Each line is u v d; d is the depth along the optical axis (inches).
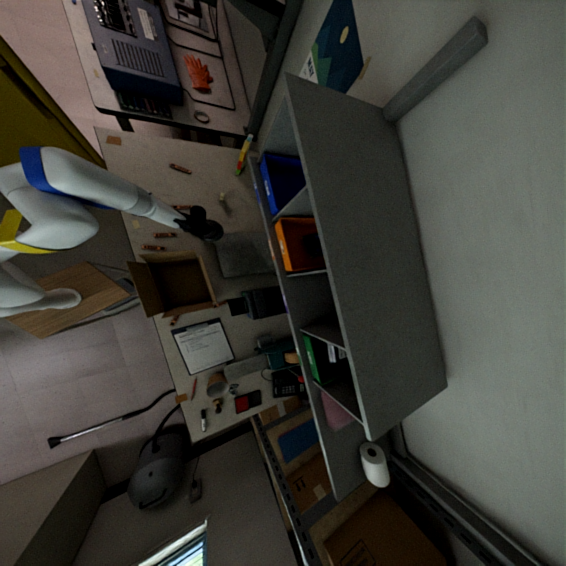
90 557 40.77
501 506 17.21
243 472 54.23
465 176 13.76
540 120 10.50
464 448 18.85
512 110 11.23
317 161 12.50
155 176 33.08
